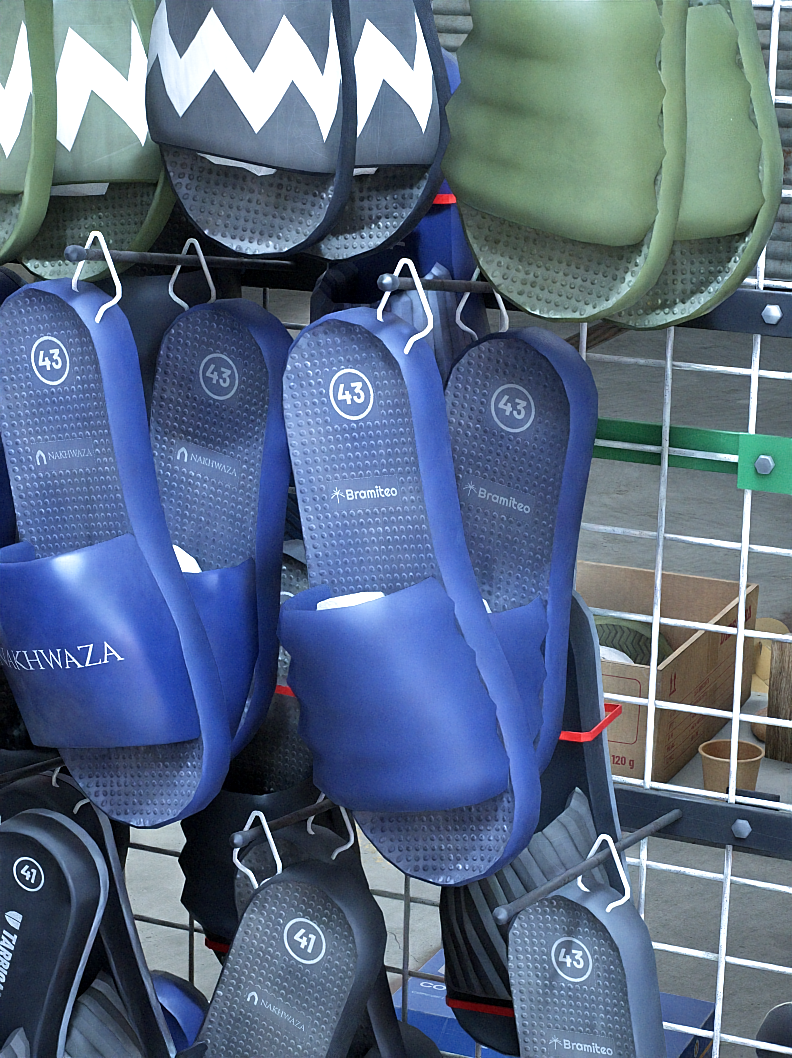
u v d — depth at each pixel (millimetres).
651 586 3281
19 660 1320
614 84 1134
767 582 6594
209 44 1218
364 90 1297
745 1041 1529
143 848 1673
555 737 1385
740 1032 4058
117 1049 1505
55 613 1292
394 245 1367
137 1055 1519
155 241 1524
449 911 1485
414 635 1230
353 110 1268
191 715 1323
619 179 1155
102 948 1518
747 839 1484
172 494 1433
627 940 1374
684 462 1469
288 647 1245
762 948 4374
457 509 1271
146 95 1264
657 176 1177
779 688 3019
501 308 1330
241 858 1471
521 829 1266
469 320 1449
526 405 1333
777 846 1478
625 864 1512
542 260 1213
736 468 1457
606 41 1123
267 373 1379
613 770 2930
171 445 1425
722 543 1464
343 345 1262
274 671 1449
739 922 4479
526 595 1359
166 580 1330
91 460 1328
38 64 1306
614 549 6877
